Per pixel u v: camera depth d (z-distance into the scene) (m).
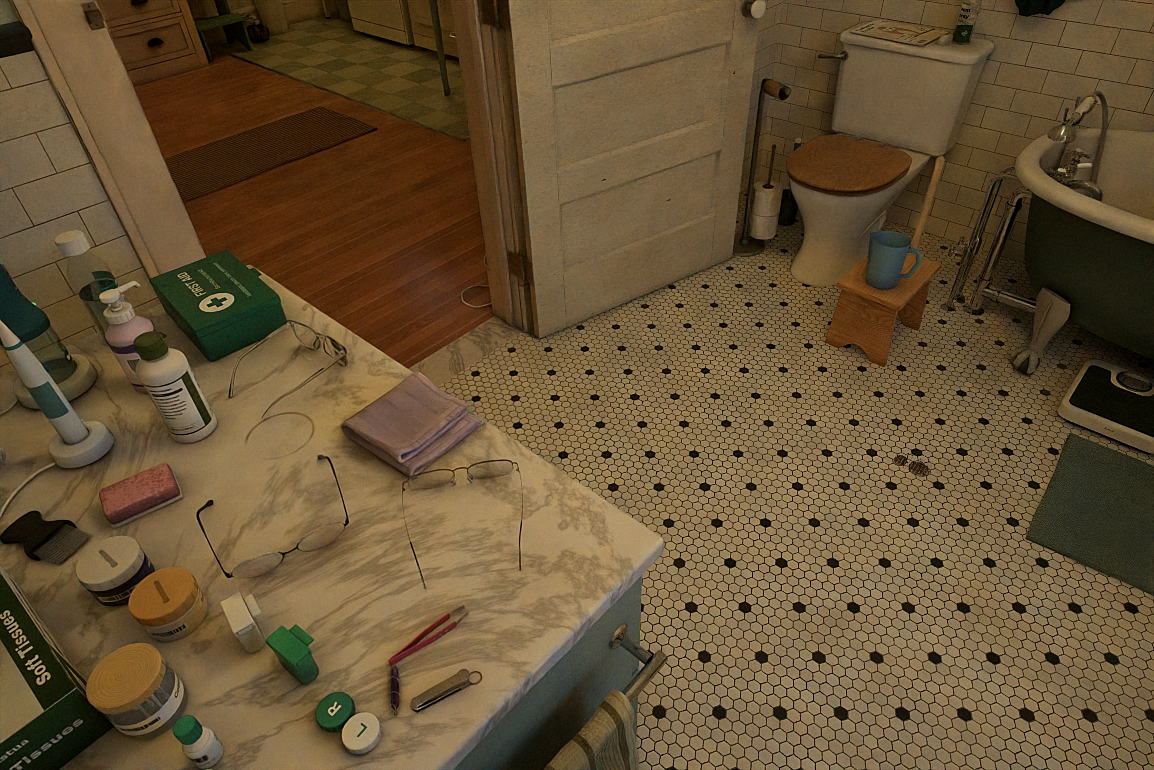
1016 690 1.535
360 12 5.365
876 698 1.533
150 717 0.649
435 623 0.736
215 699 0.693
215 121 4.257
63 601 0.782
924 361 2.363
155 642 0.741
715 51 2.284
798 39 2.938
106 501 0.854
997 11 2.434
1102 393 2.117
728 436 2.137
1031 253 2.189
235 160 3.798
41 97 1.268
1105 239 1.940
